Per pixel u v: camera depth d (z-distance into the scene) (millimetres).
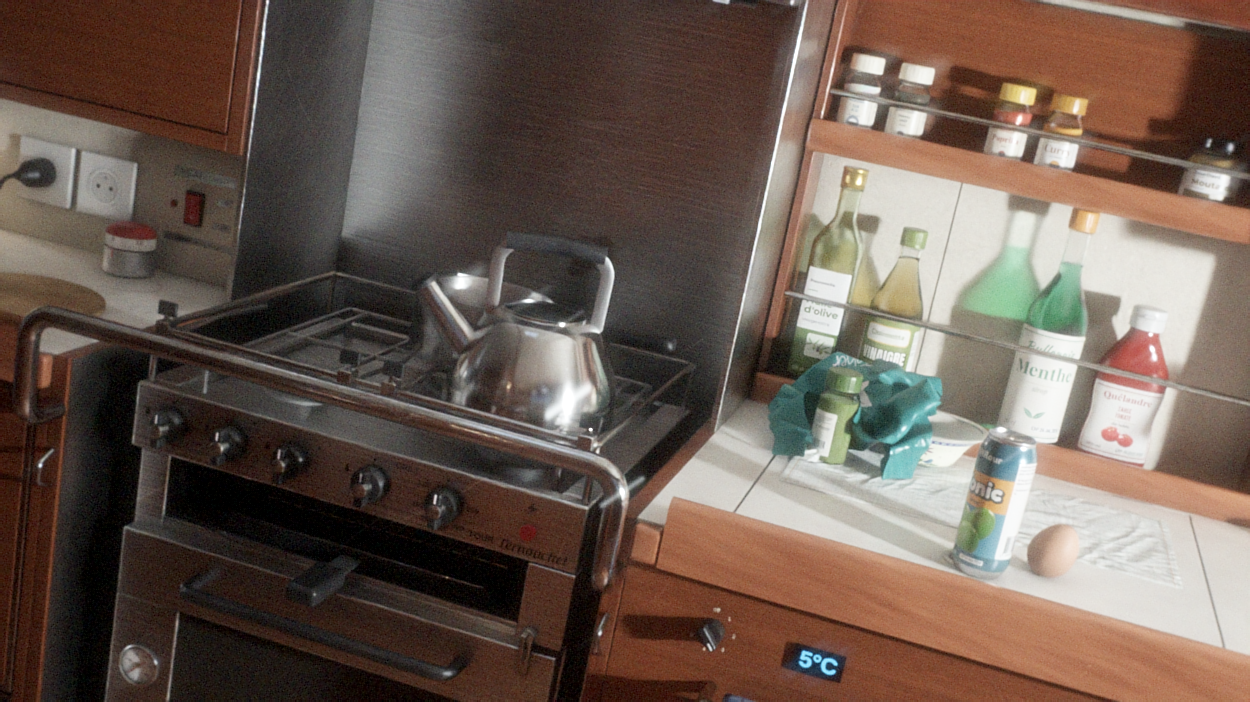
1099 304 1815
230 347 1529
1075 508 1649
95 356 1546
